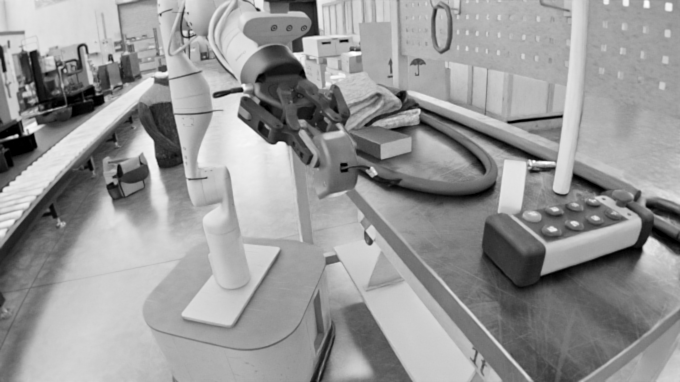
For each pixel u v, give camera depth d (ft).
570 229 1.051
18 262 5.399
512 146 2.173
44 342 3.743
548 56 1.988
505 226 1.090
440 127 2.448
